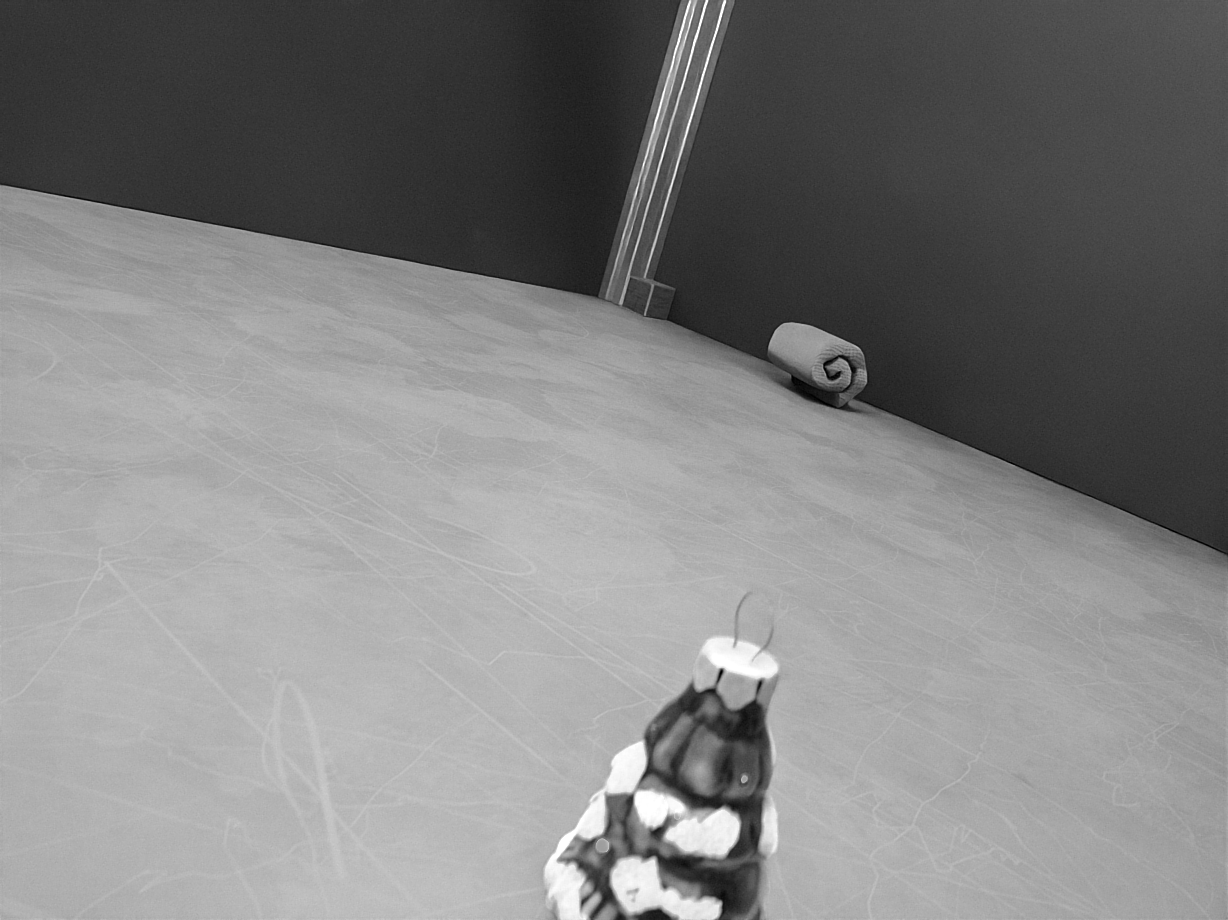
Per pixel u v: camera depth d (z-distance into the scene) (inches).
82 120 30.07
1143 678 15.57
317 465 14.23
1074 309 31.60
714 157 42.72
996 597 17.56
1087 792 11.17
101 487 11.49
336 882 6.67
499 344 27.28
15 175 29.50
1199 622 19.93
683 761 5.96
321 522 12.34
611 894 5.98
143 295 21.07
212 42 31.55
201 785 7.20
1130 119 30.51
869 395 36.90
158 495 11.73
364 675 9.26
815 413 31.34
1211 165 28.84
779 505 19.37
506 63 38.29
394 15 34.89
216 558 10.63
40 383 14.20
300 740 8.04
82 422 13.24
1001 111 33.53
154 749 7.42
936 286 35.08
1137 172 30.33
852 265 37.60
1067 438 31.64
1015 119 33.17
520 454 17.68
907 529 20.43
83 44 29.35
